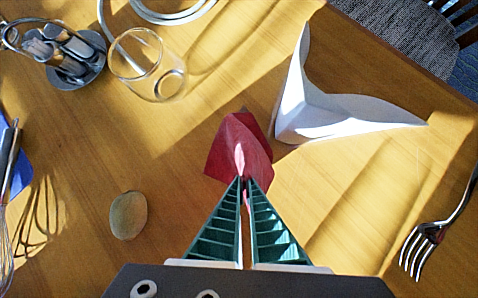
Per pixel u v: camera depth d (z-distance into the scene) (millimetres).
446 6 1132
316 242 282
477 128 297
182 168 332
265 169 265
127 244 310
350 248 275
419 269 256
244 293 57
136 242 310
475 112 303
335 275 62
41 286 309
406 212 279
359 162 303
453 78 1021
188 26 410
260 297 56
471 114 303
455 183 282
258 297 56
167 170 335
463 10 1114
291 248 95
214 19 407
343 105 235
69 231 326
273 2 402
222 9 412
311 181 304
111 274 302
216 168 321
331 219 287
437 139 299
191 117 355
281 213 297
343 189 296
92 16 449
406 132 307
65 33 340
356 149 309
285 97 217
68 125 380
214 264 80
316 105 140
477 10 571
